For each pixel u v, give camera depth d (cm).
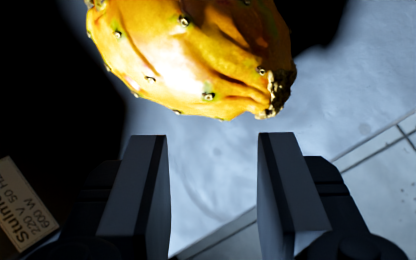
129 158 8.7
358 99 21.2
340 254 5.8
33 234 27.0
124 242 6.6
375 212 81.7
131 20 18.4
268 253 8.5
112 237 6.6
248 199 26.3
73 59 29.4
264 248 9.2
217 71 18.2
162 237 8.8
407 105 20.2
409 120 73.3
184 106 19.8
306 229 6.6
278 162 8.5
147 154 8.9
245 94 18.7
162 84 19.0
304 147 23.4
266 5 18.7
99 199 8.3
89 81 29.4
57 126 32.5
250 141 24.9
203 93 18.5
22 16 30.4
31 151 29.5
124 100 28.4
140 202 7.3
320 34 21.0
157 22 17.9
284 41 19.1
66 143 32.7
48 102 32.1
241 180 26.1
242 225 98.0
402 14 19.0
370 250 5.8
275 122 23.7
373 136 21.5
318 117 22.5
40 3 29.2
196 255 108.3
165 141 9.7
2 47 28.4
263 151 9.0
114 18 18.8
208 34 17.7
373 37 19.9
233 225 99.2
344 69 21.0
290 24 21.5
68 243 6.0
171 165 28.4
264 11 18.2
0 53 28.3
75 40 28.8
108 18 19.1
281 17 19.5
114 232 6.6
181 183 28.5
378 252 5.8
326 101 22.0
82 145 31.9
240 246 100.3
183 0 17.8
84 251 5.9
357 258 5.7
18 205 27.3
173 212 29.7
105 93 29.0
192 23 17.5
